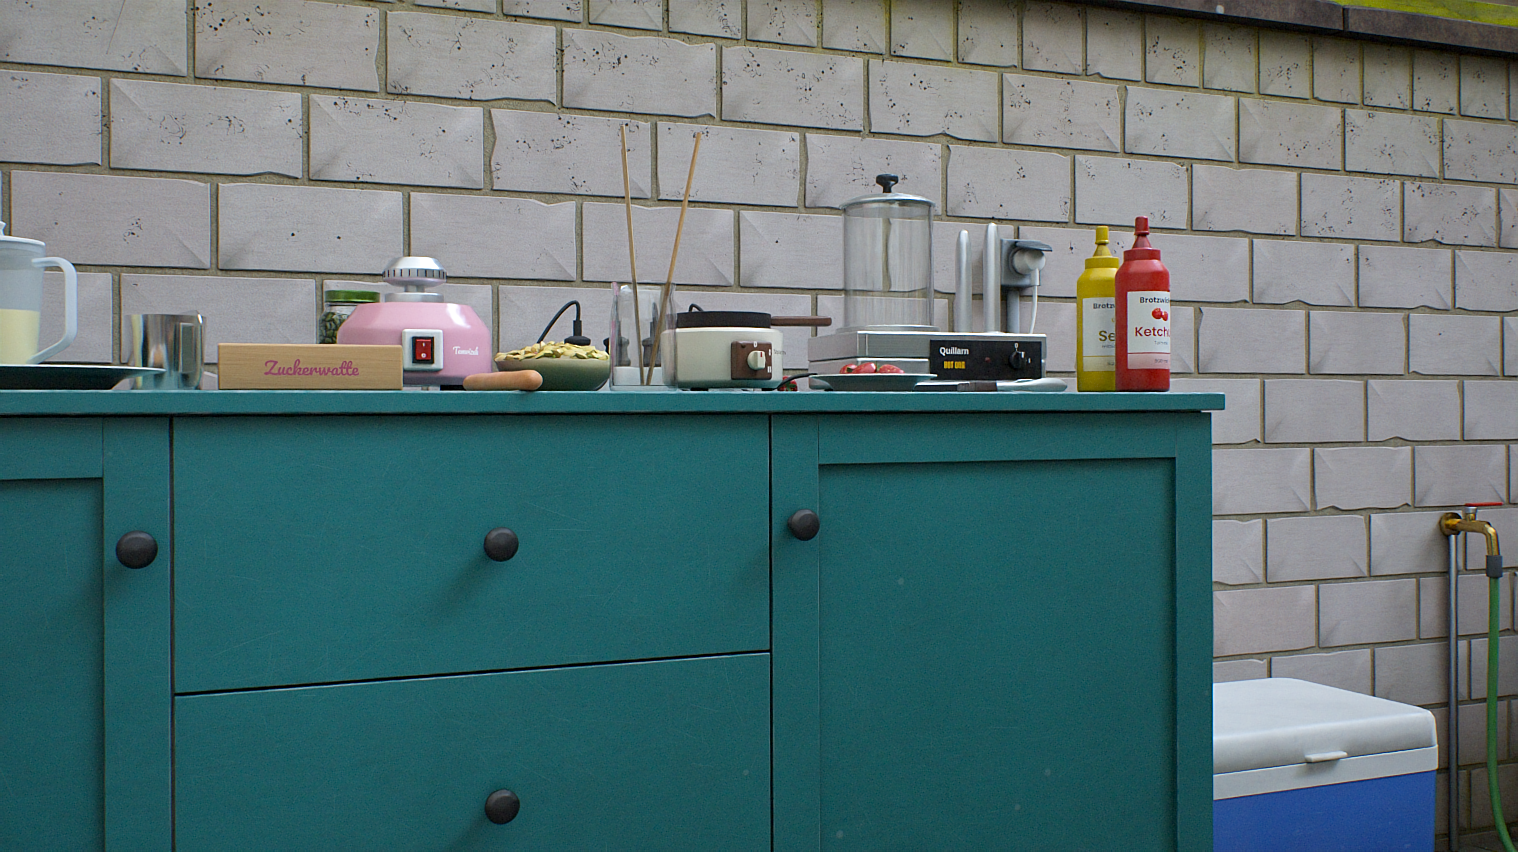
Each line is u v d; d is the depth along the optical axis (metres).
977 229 2.319
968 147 2.312
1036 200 2.362
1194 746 1.743
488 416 1.408
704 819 1.495
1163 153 2.463
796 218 2.193
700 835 1.493
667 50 2.113
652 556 1.474
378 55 1.954
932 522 1.611
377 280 1.953
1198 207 2.492
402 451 1.376
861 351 1.848
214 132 1.870
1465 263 2.739
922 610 1.606
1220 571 2.509
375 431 1.366
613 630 1.457
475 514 1.403
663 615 1.478
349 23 1.936
